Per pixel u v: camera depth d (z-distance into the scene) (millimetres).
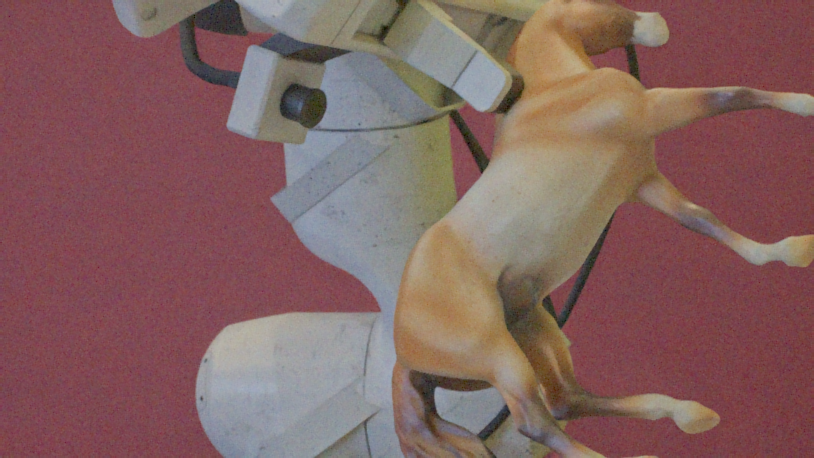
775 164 3736
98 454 4044
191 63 1023
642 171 888
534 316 875
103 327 4056
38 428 4080
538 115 890
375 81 1547
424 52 905
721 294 3748
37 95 4121
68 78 4105
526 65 918
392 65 1554
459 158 3889
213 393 1632
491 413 1589
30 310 4098
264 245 3980
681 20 3795
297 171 1591
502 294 866
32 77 4126
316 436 1606
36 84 4123
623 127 874
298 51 975
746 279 3738
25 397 4091
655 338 3775
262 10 875
